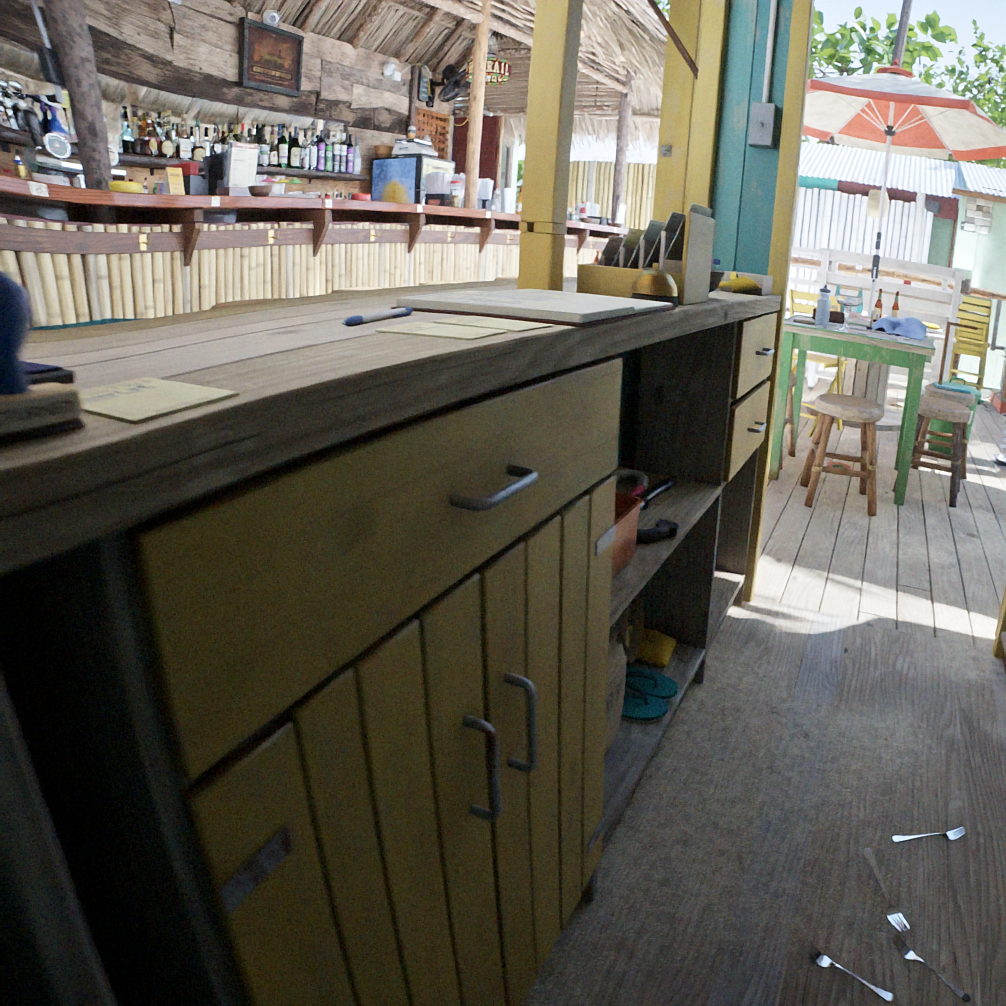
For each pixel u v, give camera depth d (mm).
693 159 2073
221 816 370
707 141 2047
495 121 6750
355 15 5064
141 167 3610
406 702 568
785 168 2026
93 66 1856
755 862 1369
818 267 8297
